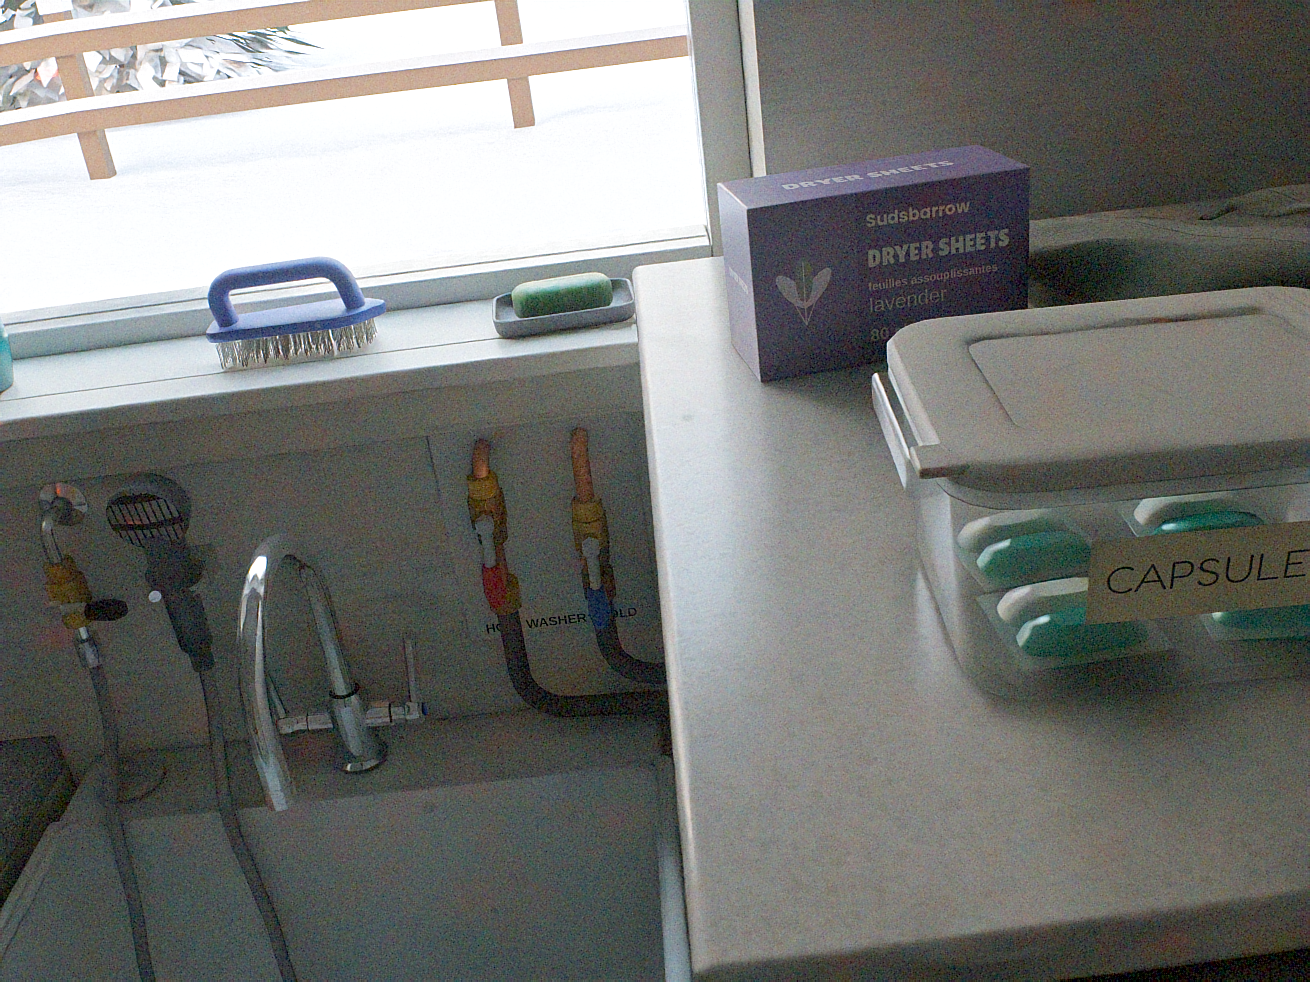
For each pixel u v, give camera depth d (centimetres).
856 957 35.2
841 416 69.0
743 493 61.9
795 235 71.2
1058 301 77.0
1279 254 64.4
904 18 101.7
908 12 101.5
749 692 47.0
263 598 98.1
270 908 121.5
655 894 124.3
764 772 42.8
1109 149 107.0
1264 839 37.2
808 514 59.2
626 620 124.5
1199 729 42.1
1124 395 43.5
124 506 108.4
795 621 51.0
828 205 70.8
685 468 65.3
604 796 120.4
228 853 121.7
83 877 121.3
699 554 56.9
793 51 102.5
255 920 125.0
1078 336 49.0
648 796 119.7
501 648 126.7
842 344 74.5
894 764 42.4
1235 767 40.2
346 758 122.6
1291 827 37.5
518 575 121.7
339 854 122.1
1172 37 103.1
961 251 73.4
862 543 56.1
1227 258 64.3
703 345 81.7
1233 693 43.6
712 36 113.6
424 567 122.3
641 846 122.7
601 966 128.7
